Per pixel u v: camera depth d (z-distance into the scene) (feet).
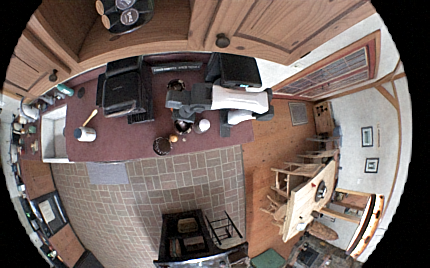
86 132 1.555
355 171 3.868
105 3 0.309
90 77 1.824
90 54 0.593
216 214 5.266
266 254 5.155
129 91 1.206
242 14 0.513
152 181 4.773
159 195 4.766
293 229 3.566
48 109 1.362
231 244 3.179
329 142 5.691
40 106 1.085
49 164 2.708
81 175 3.735
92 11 0.444
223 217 5.329
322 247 3.679
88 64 0.646
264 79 3.959
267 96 1.158
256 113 1.380
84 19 0.400
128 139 2.092
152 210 4.577
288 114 7.021
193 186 5.177
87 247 2.517
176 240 3.040
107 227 3.670
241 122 2.686
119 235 3.787
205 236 3.141
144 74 1.639
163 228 3.604
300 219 3.650
